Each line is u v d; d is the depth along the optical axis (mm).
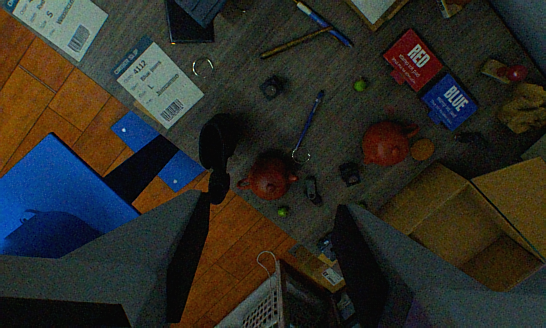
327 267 1495
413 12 561
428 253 51
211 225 1691
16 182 609
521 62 596
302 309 1692
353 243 58
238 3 548
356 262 55
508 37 580
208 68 582
